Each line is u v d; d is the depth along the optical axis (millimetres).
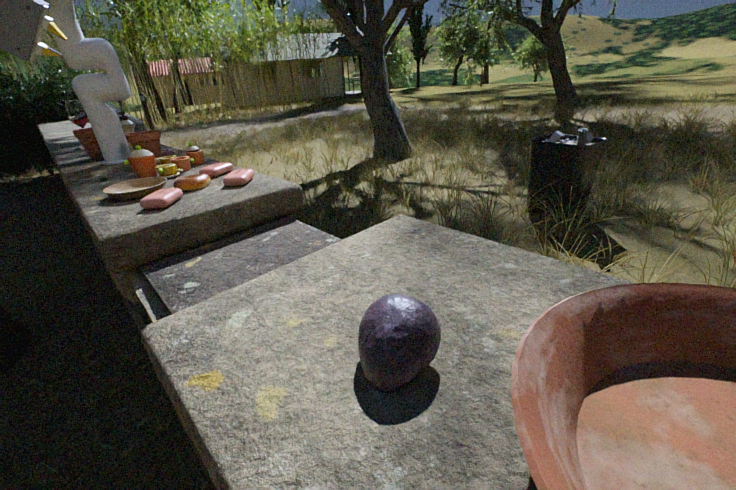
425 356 280
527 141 4320
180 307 547
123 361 1379
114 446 1040
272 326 368
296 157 4429
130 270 735
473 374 290
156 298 603
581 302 278
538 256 458
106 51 1183
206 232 749
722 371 262
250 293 430
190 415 278
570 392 242
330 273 460
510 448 232
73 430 1104
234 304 411
